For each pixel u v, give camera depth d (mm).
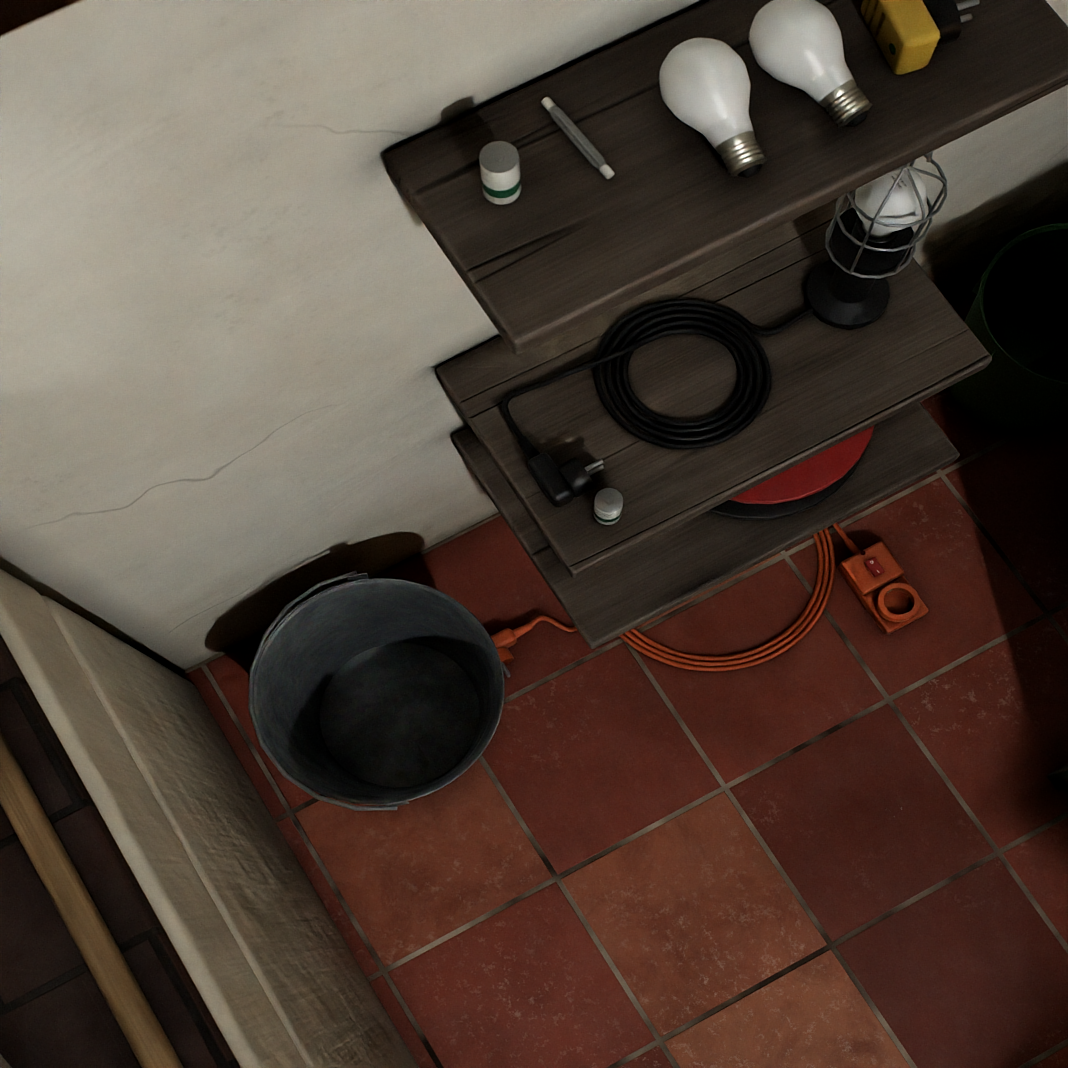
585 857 1996
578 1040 1932
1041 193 2009
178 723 1742
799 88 1053
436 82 1023
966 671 2055
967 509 2119
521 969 1958
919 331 1488
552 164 1057
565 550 1433
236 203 1037
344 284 1230
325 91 968
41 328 1059
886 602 2059
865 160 1054
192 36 853
